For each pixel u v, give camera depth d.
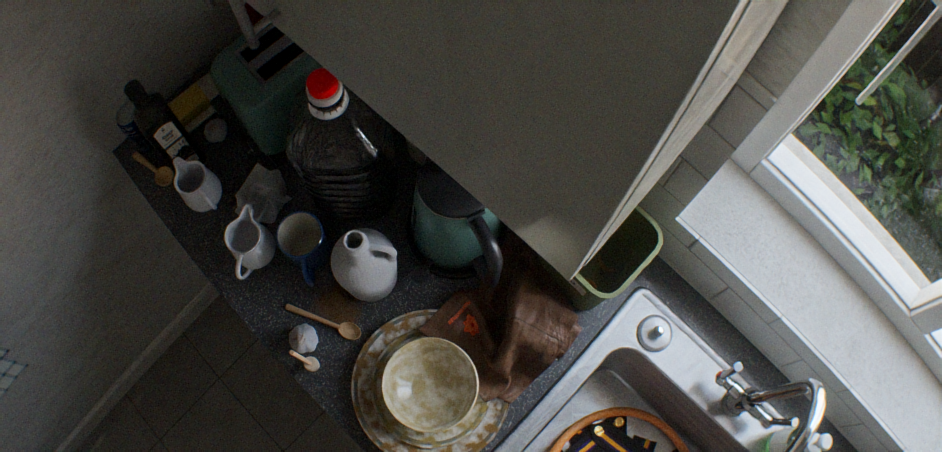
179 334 1.921
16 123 0.868
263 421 1.837
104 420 1.814
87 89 0.978
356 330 1.023
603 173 0.350
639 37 0.240
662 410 1.119
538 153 0.396
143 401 1.845
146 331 1.753
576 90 0.308
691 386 0.990
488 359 0.964
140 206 1.356
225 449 1.801
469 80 0.391
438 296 1.050
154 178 1.127
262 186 1.087
